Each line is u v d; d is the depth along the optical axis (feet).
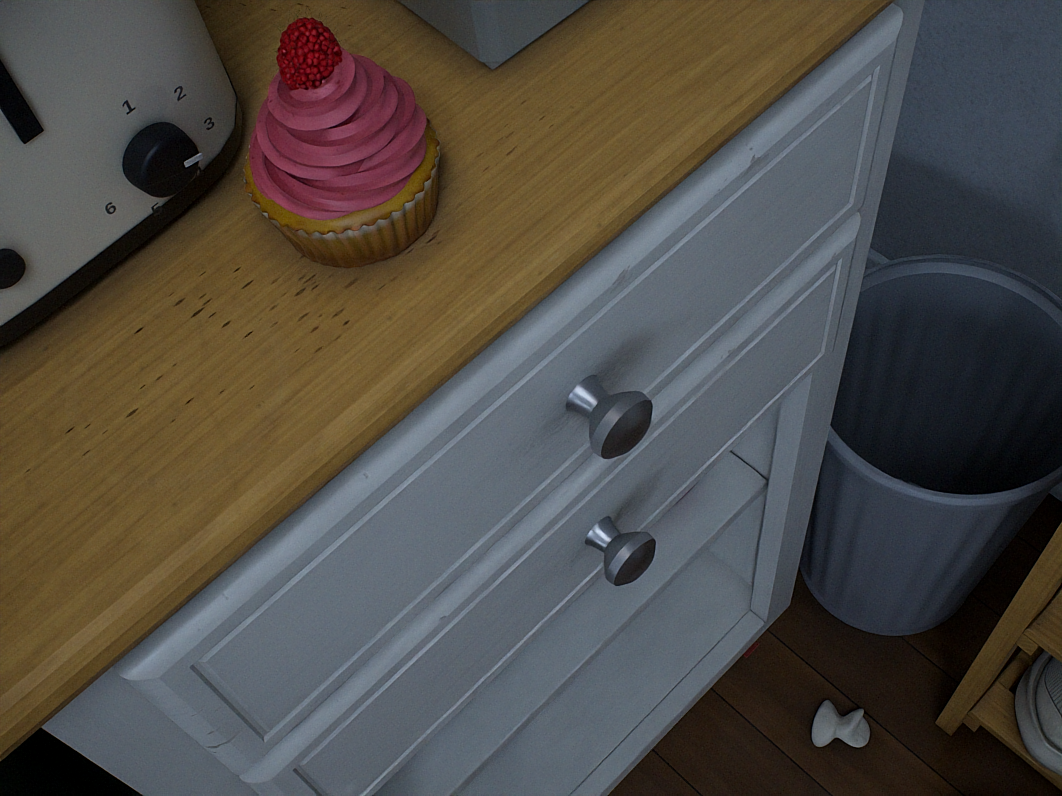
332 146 1.283
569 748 3.674
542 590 2.102
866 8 1.590
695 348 1.937
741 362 2.128
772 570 3.493
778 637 4.133
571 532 2.034
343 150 1.291
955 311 3.576
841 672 4.056
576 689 3.762
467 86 1.551
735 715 4.014
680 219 1.631
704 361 2.031
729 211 1.720
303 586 1.492
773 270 1.975
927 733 3.935
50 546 1.273
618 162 1.468
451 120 1.524
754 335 2.093
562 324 1.567
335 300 1.401
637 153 1.473
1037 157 3.397
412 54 1.587
